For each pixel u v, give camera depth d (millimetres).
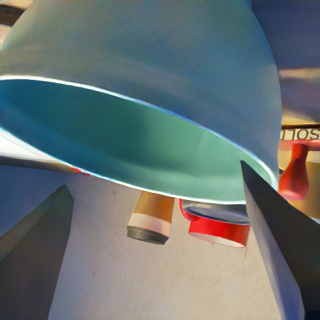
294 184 359
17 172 1032
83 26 160
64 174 933
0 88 227
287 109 359
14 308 133
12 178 1034
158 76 152
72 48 156
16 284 135
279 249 109
